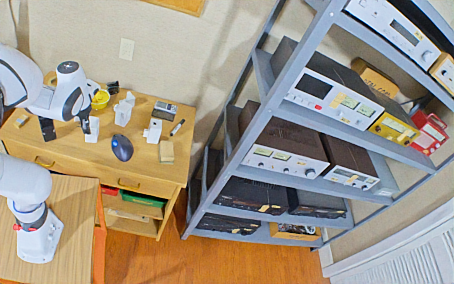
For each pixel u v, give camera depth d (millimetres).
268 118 781
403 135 939
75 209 801
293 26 983
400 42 589
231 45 1061
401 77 1148
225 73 1175
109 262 1311
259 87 847
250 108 1086
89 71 1127
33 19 866
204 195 1308
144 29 984
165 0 880
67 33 953
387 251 1332
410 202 1268
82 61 1079
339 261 1687
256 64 944
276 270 1702
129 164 925
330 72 787
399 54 584
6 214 656
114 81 1186
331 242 1769
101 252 1210
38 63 1053
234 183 1285
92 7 877
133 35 1001
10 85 311
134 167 926
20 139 775
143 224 1478
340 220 1566
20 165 462
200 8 909
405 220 1266
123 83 1199
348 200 1821
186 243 1604
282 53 846
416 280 1076
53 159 865
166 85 1221
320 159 1038
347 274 1624
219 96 1282
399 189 1273
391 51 579
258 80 875
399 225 1299
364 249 1513
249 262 1675
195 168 1685
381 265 1368
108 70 1133
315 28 548
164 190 1023
